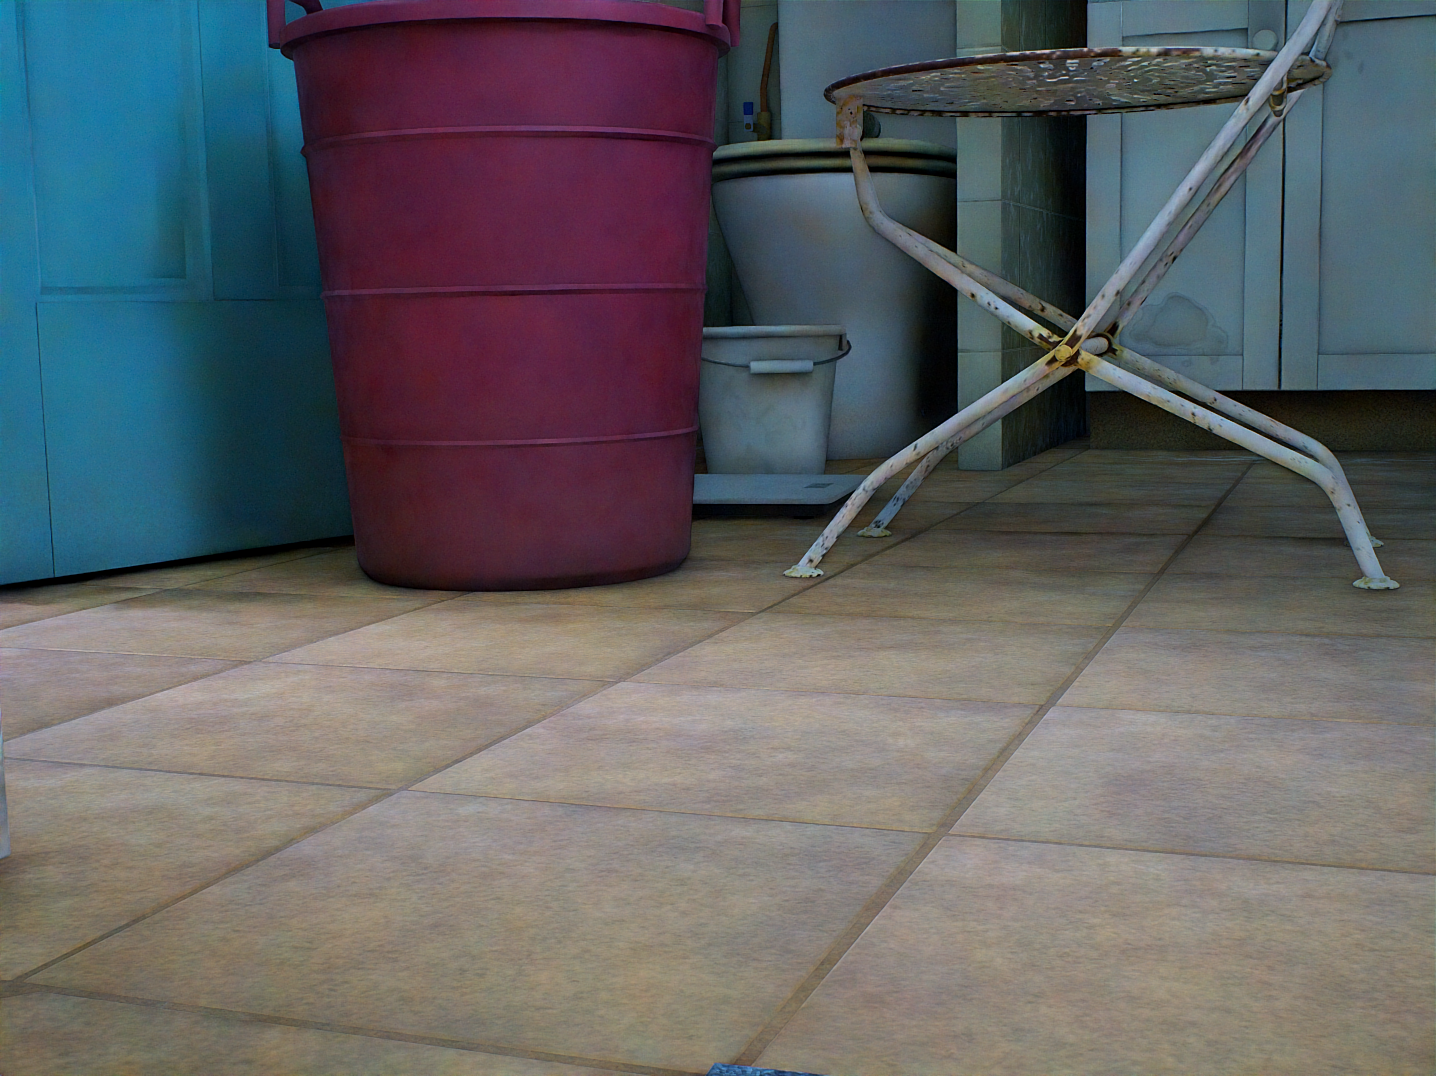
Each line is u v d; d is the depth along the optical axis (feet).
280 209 5.636
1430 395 8.533
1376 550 5.235
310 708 3.399
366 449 4.862
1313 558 5.098
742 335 7.386
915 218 8.525
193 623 4.389
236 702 3.467
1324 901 2.189
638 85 4.639
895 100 5.346
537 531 4.736
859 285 8.532
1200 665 3.627
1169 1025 1.822
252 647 4.051
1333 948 2.030
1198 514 6.212
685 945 2.083
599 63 4.562
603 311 4.690
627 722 3.225
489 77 4.496
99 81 5.091
